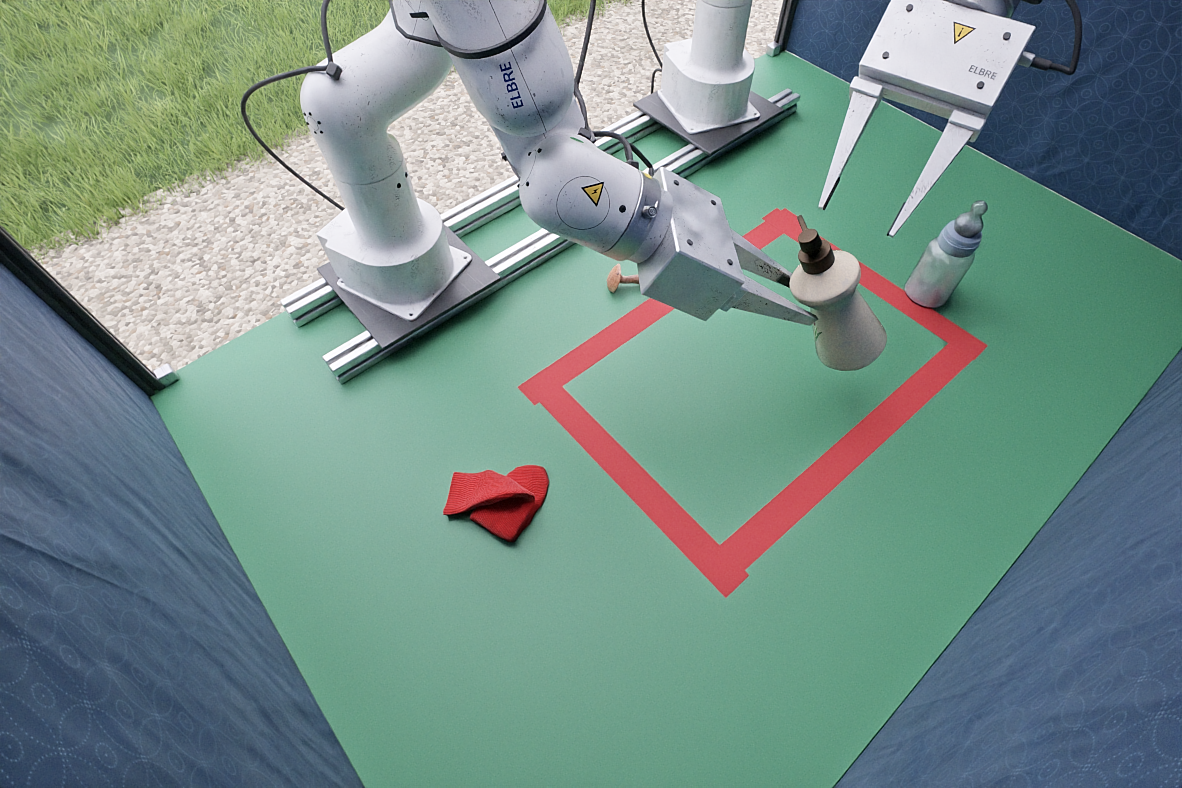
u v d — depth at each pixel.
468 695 0.578
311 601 0.626
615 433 0.730
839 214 0.934
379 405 0.753
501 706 0.573
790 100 1.045
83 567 0.352
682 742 0.556
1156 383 0.756
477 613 0.619
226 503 0.684
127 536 0.435
